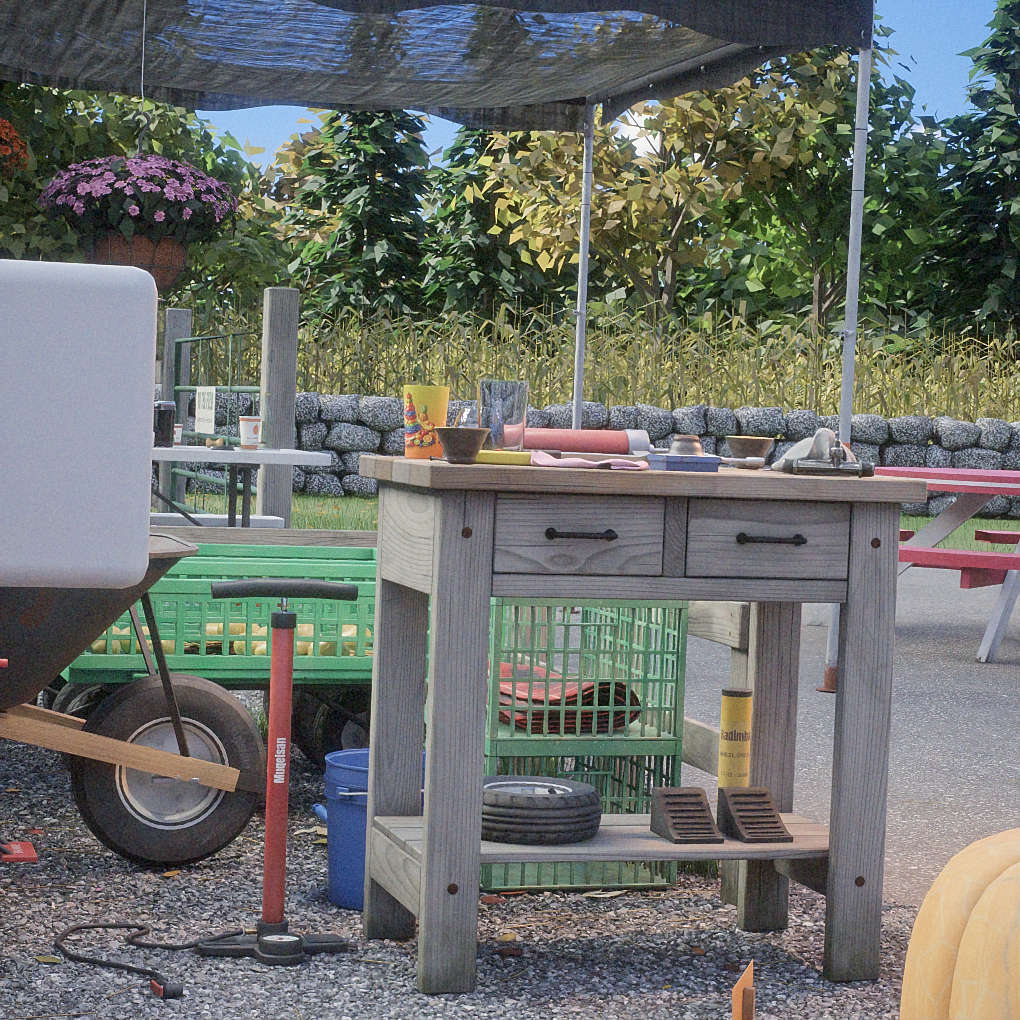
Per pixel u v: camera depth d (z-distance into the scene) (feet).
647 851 13.030
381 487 13.753
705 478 12.743
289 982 12.787
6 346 3.681
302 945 13.213
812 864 13.915
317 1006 12.271
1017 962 6.954
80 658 16.852
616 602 15.387
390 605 13.739
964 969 7.155
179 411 44.879
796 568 13.047
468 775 12.578
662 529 12.818
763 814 13.586
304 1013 12.119
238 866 15.848
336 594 13.409
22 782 18.849
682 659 15.543
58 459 3.712
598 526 12.716
